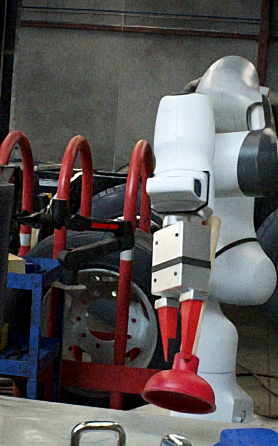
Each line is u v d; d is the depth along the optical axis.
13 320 4.203
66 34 27.817
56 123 28.108
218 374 1.738
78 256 3.451
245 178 1.264
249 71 1.536
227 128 1.470
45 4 27.828
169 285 1.172
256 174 1.255
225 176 1.274
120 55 27.637
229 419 1.742
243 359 5.935
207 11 27.142
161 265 1.199
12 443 1.146
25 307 4.193
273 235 6.297
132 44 27.555
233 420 1.764
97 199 6.133
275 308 6.313
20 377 3.984
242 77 1.497
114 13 27.549
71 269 3.433
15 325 4.204
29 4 27.899
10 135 4.110
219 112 1.461
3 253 1.208
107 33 27.634
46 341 3.860
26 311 4.196
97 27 27.471
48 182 6.968
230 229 1.709
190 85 1.655
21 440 1.160
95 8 27.618
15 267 3.505
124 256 3.886
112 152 27.937
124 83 27.696
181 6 27.240
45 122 28.155
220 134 1.303
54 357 3.728
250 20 26.983
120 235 3.582
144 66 27.562
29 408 1.300
